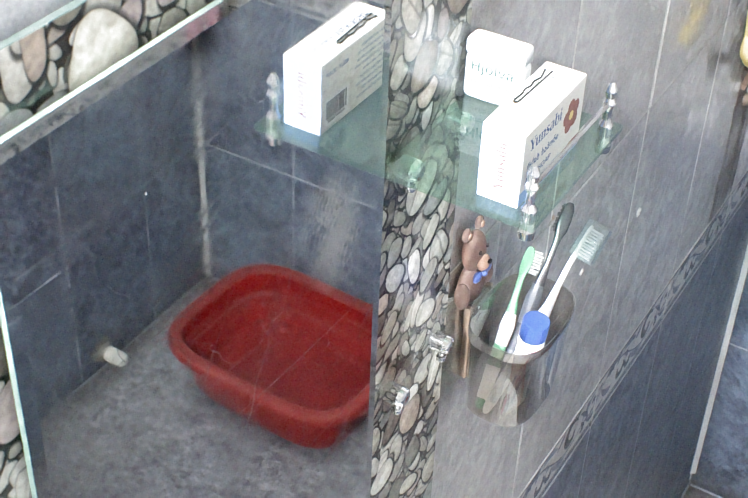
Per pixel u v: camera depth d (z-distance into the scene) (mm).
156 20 623
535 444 1557
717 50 1672
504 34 1036
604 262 1546
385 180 909
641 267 1718
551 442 1621
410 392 1096
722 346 2532
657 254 1773
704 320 2264
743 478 2686
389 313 997
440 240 1037
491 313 1247
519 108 852
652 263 1765
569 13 1149
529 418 1494
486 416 1346
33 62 559
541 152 863
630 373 1885
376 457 1079
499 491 1489
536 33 1096
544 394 1515
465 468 1345
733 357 2544
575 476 1802
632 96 1410
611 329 1692
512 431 1451
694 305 2137
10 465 644
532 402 1482
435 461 1253
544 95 866
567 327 1502
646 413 2097
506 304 1278
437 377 1141
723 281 2296
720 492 2738
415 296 1031
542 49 1121
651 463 2294
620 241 1577
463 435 1301
